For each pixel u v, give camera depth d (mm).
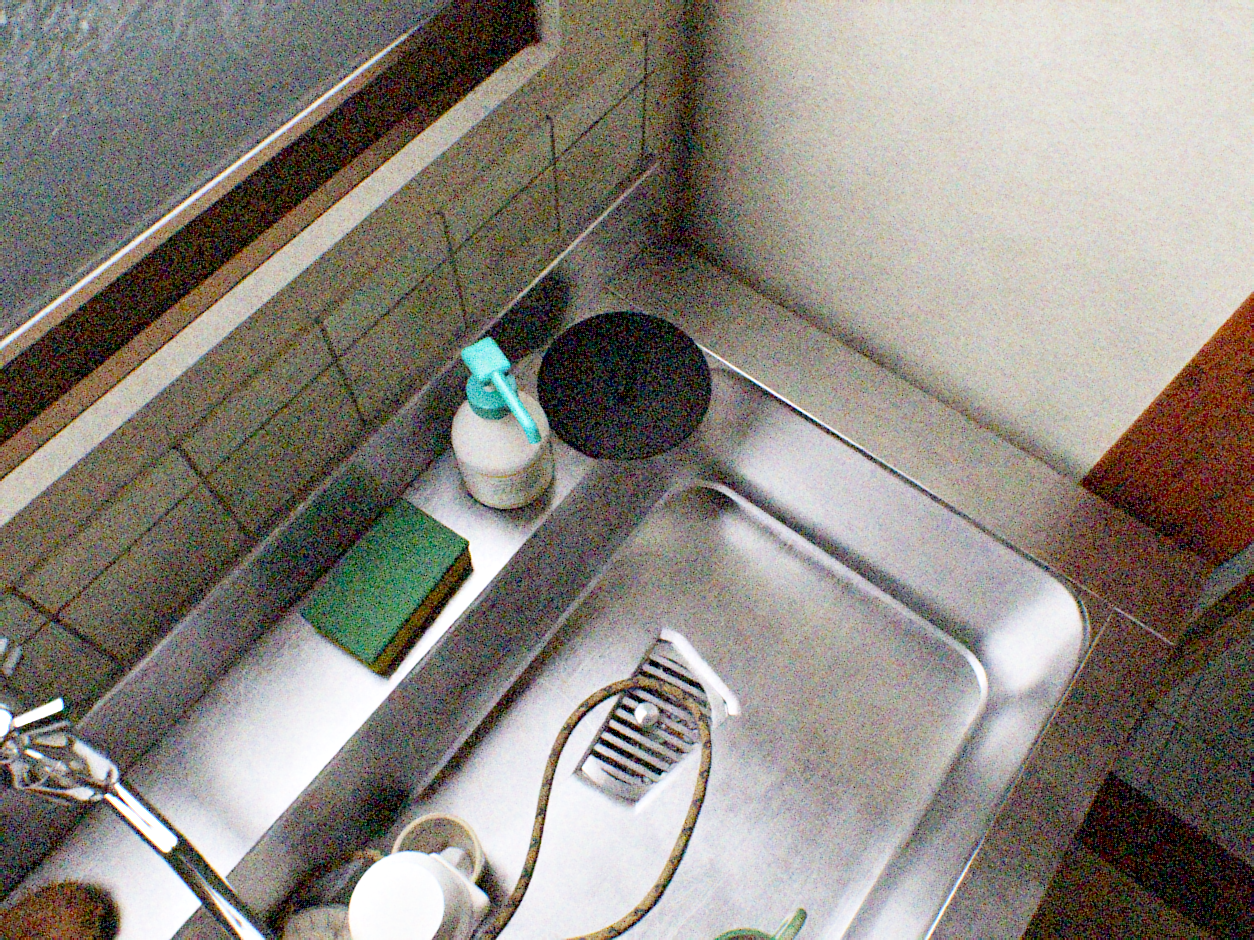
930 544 833
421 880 469
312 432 652
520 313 770
